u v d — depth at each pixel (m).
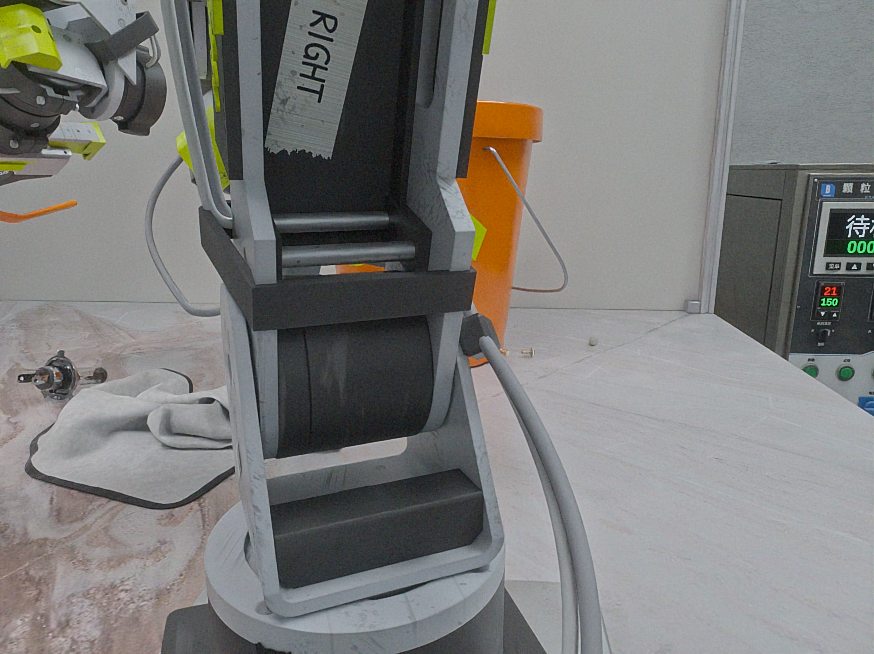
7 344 0.791
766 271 1.330
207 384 0.641
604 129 0.920
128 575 0.339
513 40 0.902
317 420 0.181
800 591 0.325
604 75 0.902
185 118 0.177
